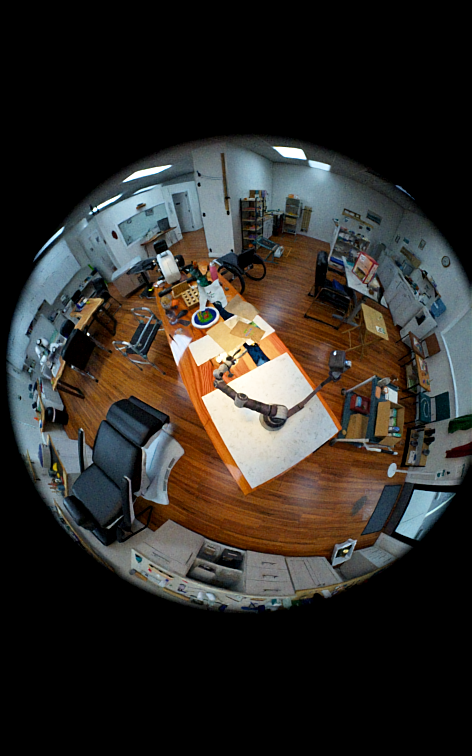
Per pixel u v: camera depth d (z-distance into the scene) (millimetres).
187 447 1543
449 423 638
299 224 3469
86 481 537
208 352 1110
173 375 1874
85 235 1126
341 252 2441
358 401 1408
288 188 2193
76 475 668
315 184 1694
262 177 1614
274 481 1388
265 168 1345
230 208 1732
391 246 2211
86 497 415
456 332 650
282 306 2272
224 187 1259
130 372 1909
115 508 518
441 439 721
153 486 1214
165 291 1366
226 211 1809
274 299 2335
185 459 1488
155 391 1795
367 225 1522
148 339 1430
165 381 1845
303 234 3793
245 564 677
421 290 1450
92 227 997
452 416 624
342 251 2415
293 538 1044
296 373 1028
